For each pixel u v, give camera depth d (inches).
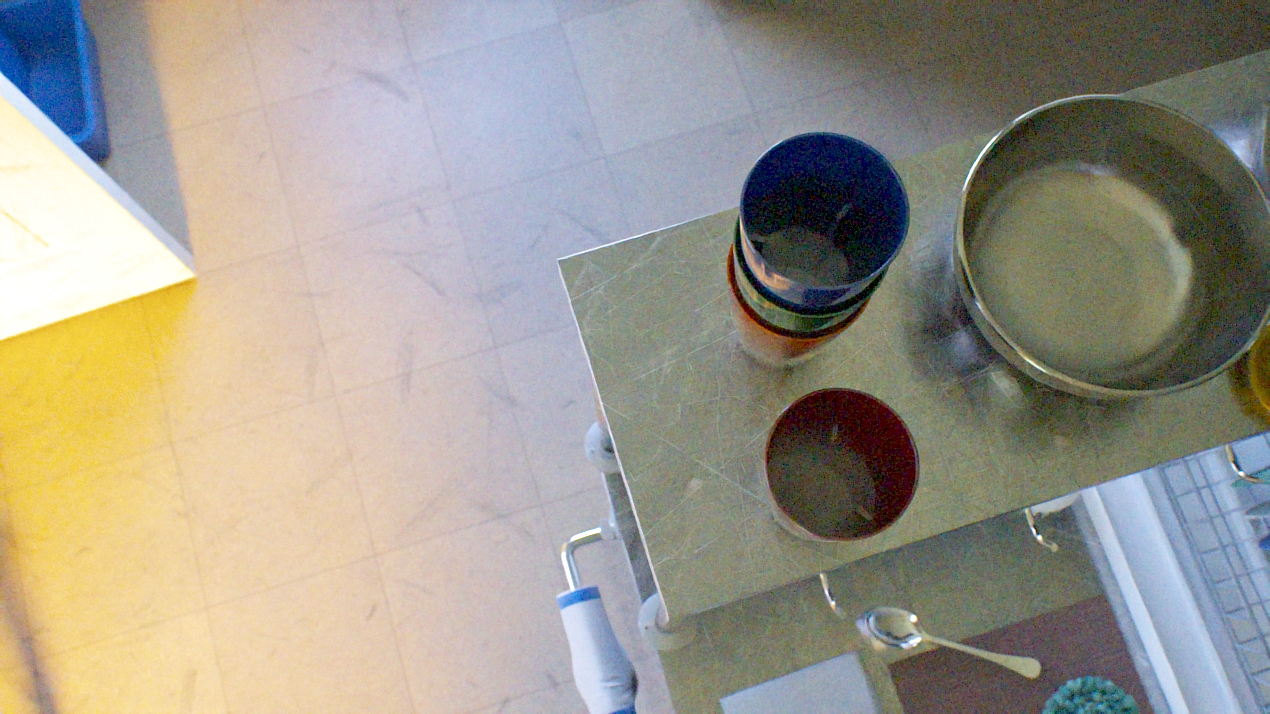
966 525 27.54
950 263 29.23
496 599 82.11
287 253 89.15
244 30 94.25
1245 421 28.07
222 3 94.92
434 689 80.56
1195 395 28.26
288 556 83.09
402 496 84.12
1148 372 27.86
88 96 87.19
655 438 28.16
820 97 91.99
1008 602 47.77
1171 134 27.64
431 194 90.27
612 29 93.82
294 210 90.07
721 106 91.90
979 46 92.98
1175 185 28.48
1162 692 46.77
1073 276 29.05
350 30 94.12
